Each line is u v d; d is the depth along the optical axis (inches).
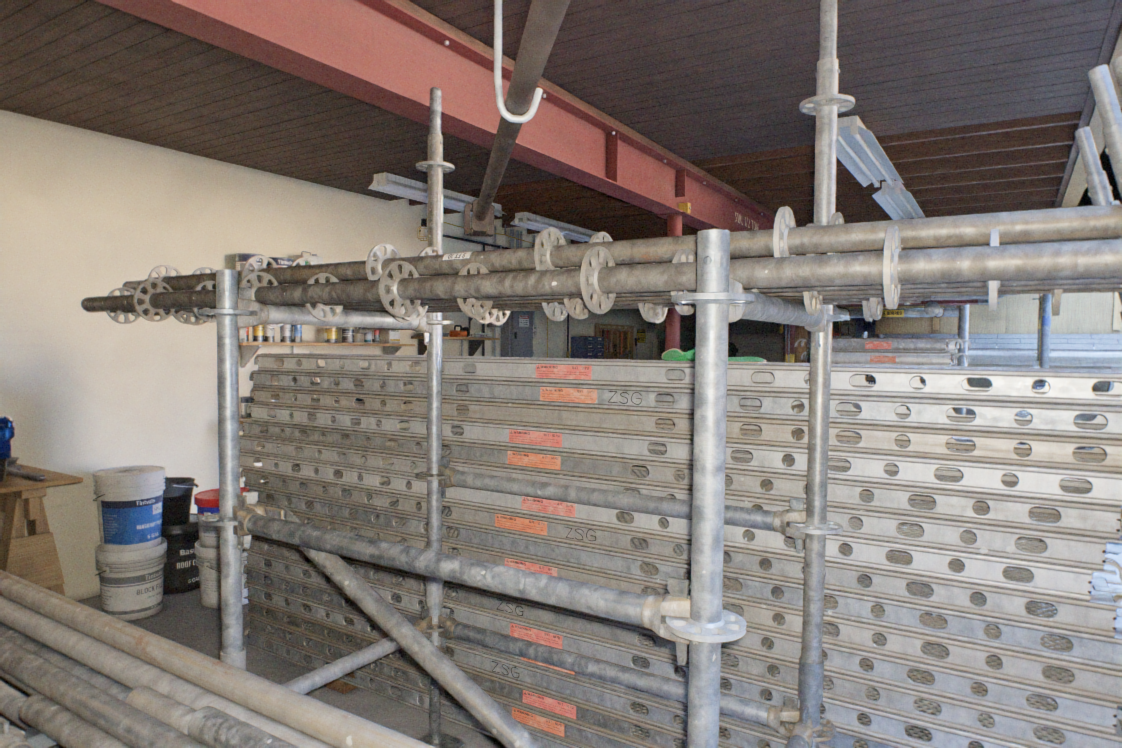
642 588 87.35
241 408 172.79
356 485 105.81
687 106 129.13
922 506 70.80
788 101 125.69
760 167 180.94
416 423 99.29
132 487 135.33
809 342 151.39
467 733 98.71
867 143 143.76
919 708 69.24
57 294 141.91
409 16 90.42
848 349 147.30
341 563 65.25
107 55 107.41
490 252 63.84
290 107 131.39
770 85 118.21
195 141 153.88
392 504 106.78
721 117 135.09
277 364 120.03
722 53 105.58
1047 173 175.55
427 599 93.45
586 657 82.53
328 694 109.19
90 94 124.54
